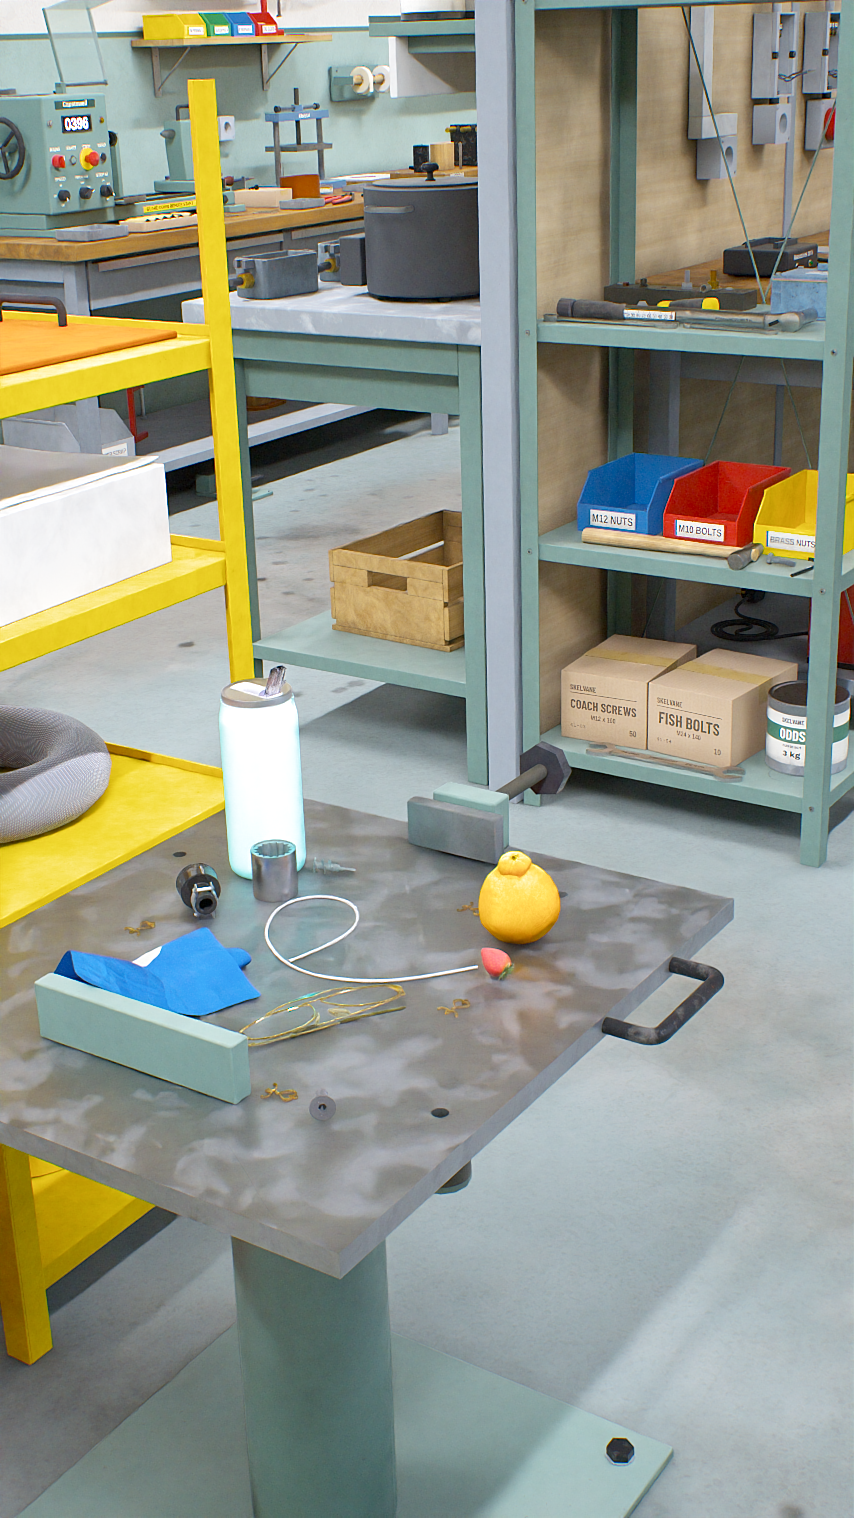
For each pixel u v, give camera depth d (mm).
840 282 2790
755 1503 1788
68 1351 2029
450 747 3722
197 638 4462
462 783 3540
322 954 1590
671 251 3575
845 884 3071
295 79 6652
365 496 5801
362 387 3444
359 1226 1223
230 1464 1843
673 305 3119
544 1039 1443
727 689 3246
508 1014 1482
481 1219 2232
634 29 3215
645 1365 1978
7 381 1760
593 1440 1858
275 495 5852
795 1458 1843
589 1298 2086
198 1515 1780
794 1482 1812
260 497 5809
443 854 1777
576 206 3241
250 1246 1615
